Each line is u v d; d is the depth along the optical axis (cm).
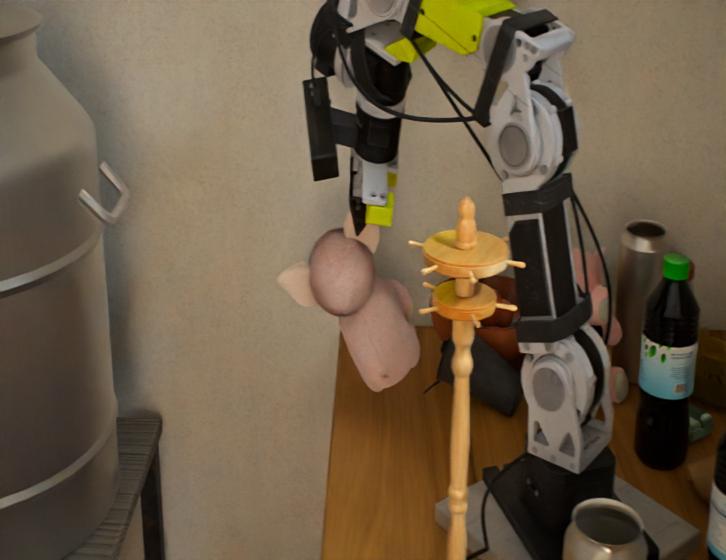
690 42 145.6
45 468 124.9
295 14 145.8
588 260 131.9
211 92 149.1
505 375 131.3
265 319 158.5
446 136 150.1
